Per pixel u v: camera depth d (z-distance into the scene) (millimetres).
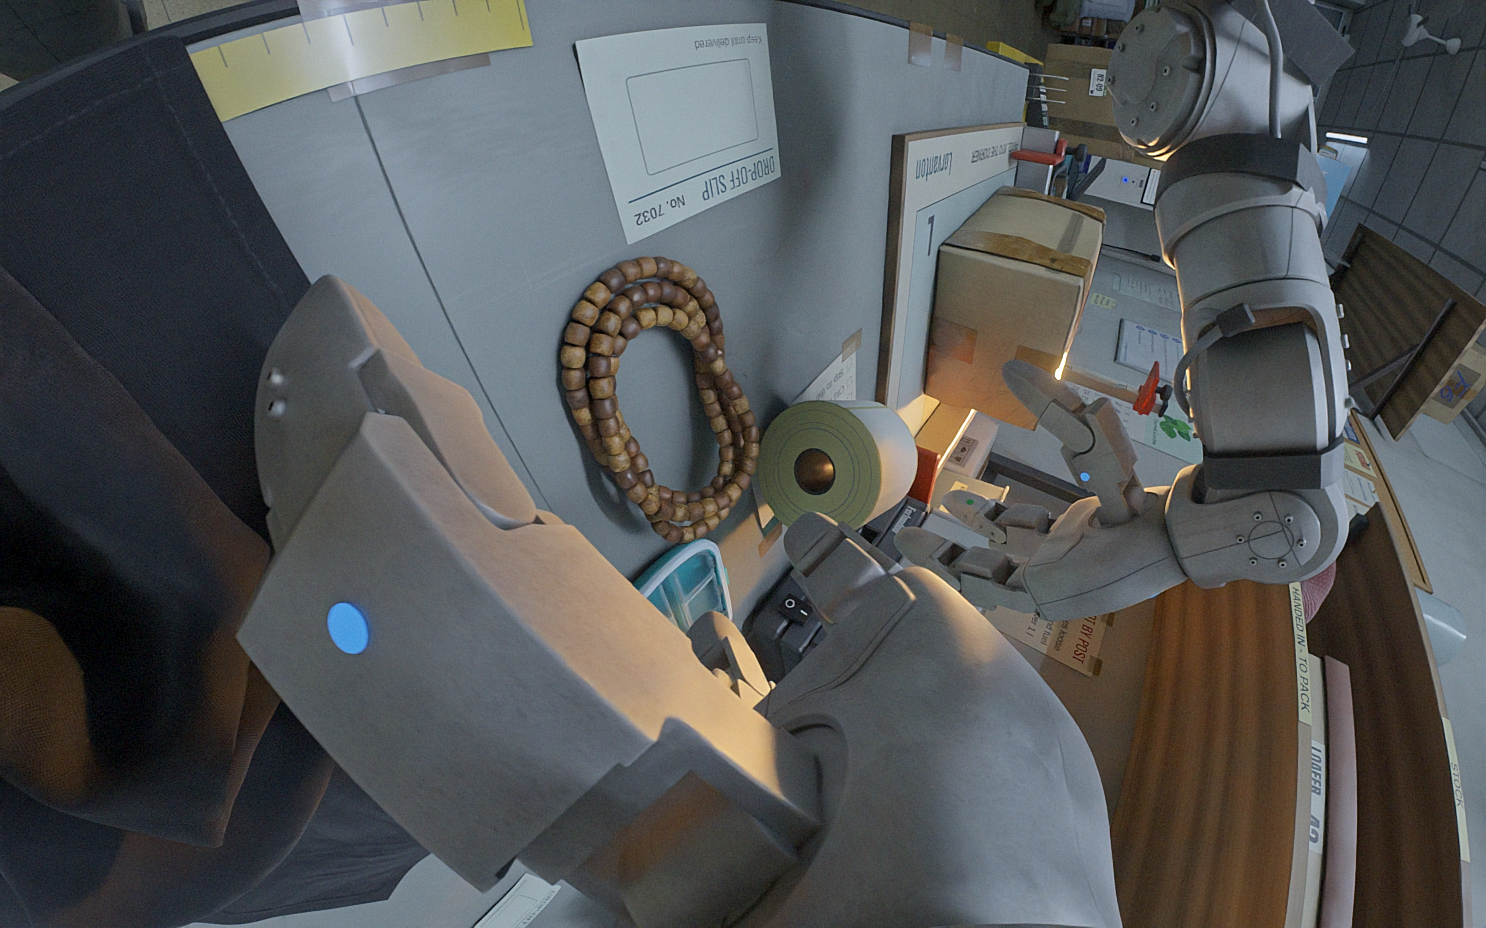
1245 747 319
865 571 117
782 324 278
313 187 77
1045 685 61
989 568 243
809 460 308
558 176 131
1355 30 2124
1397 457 989
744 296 238
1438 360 836
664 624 50
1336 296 1514
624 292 169
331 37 62
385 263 100
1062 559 207
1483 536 731
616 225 158
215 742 56
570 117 124
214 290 65
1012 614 765
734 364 255
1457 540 740
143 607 56
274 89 59
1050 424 206
